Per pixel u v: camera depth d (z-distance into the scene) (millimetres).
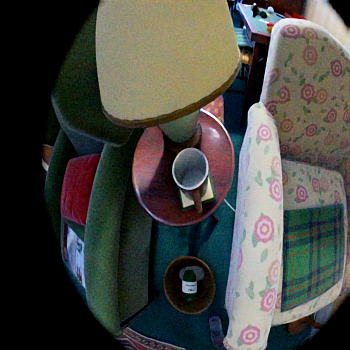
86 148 584
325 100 395
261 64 1230
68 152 526
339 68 286
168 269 637
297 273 378
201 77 160
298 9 840
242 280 315
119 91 139
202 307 575
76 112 177
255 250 329
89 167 446
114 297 260
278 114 501
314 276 360
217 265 775
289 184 525
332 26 502
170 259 779
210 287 698
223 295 698
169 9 98
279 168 430
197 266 736
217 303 675
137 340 465
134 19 90
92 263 240
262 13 656
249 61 821
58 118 398
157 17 98
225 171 407
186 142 406
